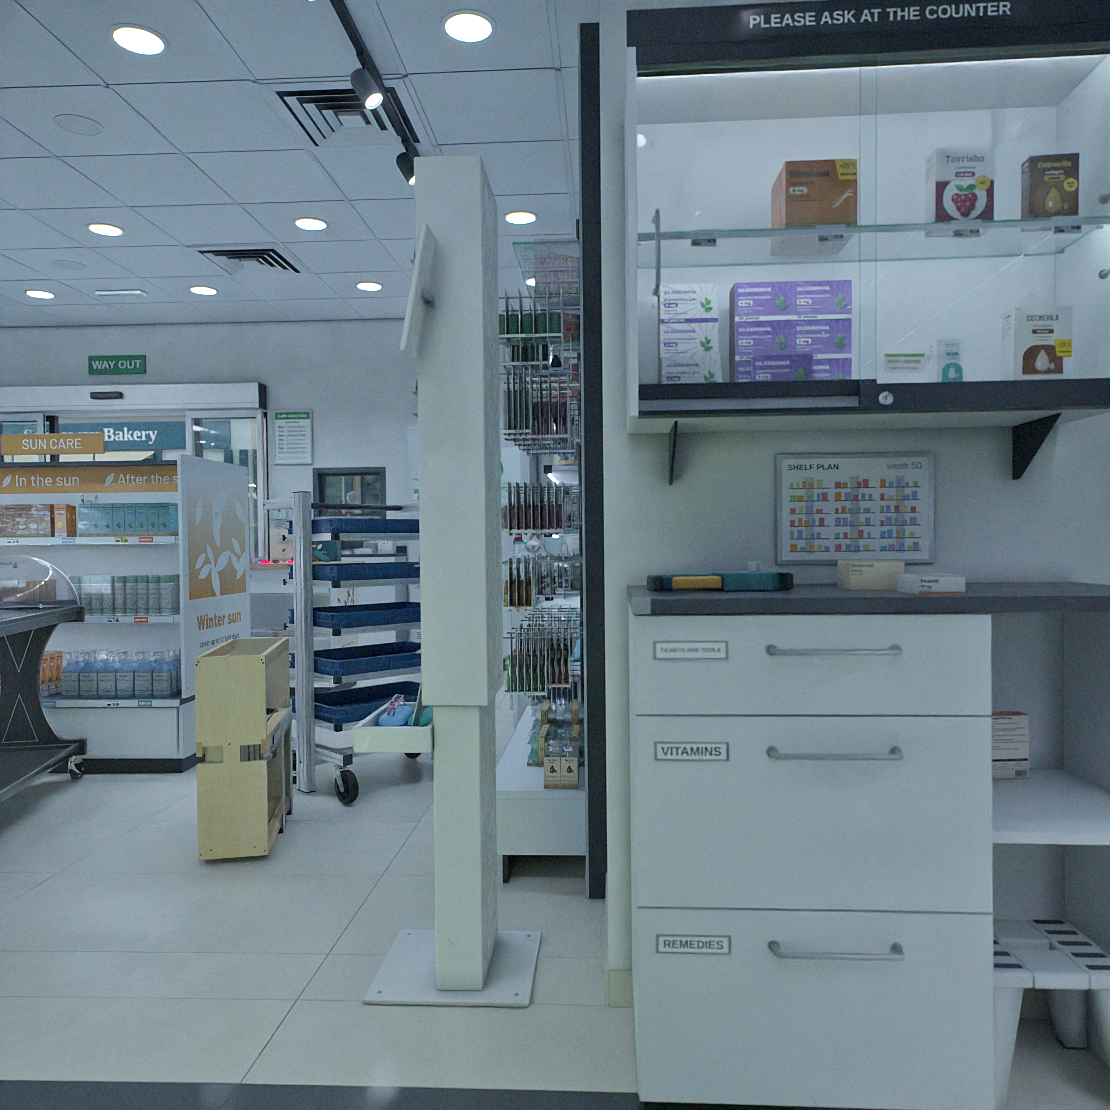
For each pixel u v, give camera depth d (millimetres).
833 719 1387
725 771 1398
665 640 1399
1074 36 1517
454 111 3854
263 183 4598
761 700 1392
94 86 3628
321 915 2336
